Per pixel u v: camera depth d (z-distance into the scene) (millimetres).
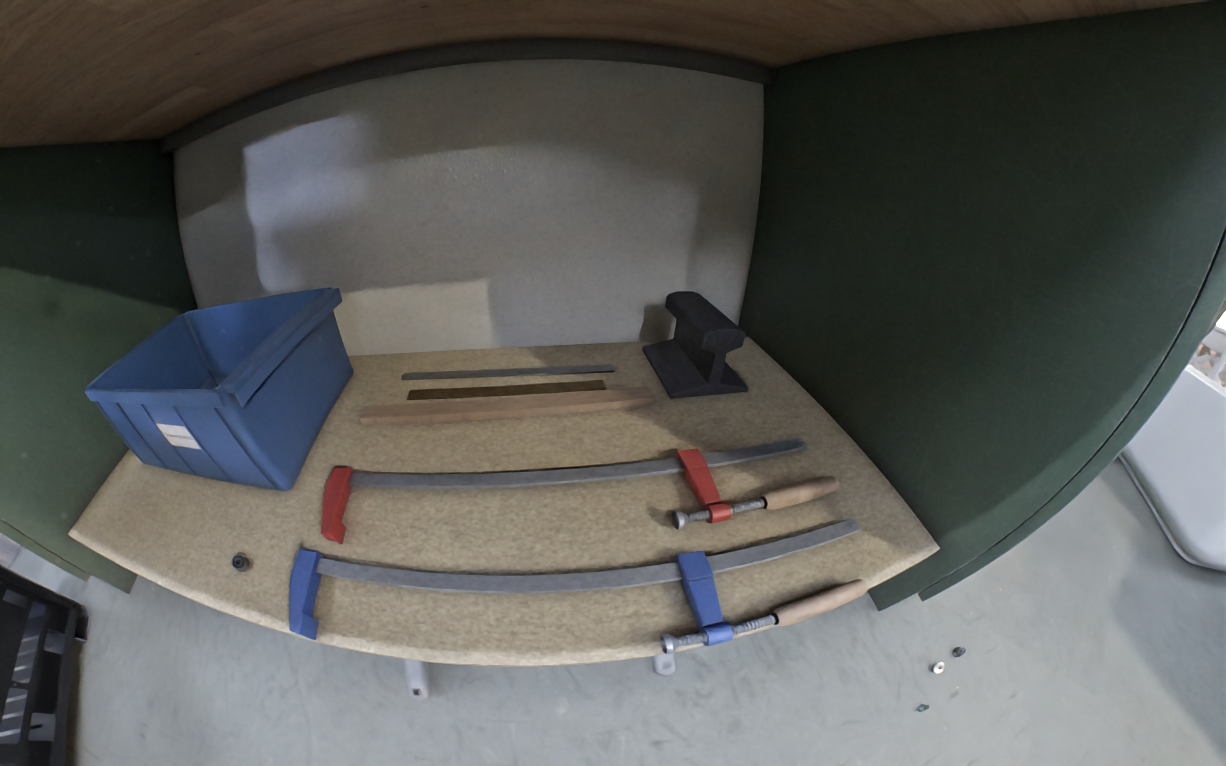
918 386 323
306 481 332
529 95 453
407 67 346
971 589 256
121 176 194
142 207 276
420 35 276
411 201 529
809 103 378
